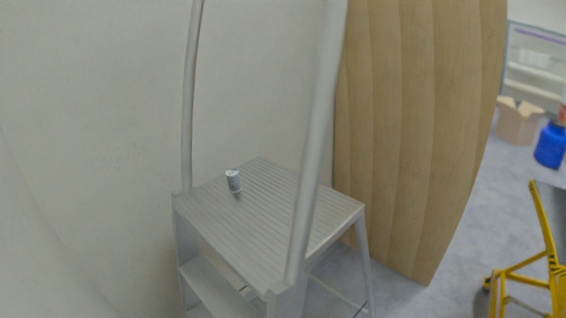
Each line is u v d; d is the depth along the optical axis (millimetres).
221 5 561
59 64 342
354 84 926
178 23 503
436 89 705
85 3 332
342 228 409
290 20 738
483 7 482
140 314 659
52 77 339
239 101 715
